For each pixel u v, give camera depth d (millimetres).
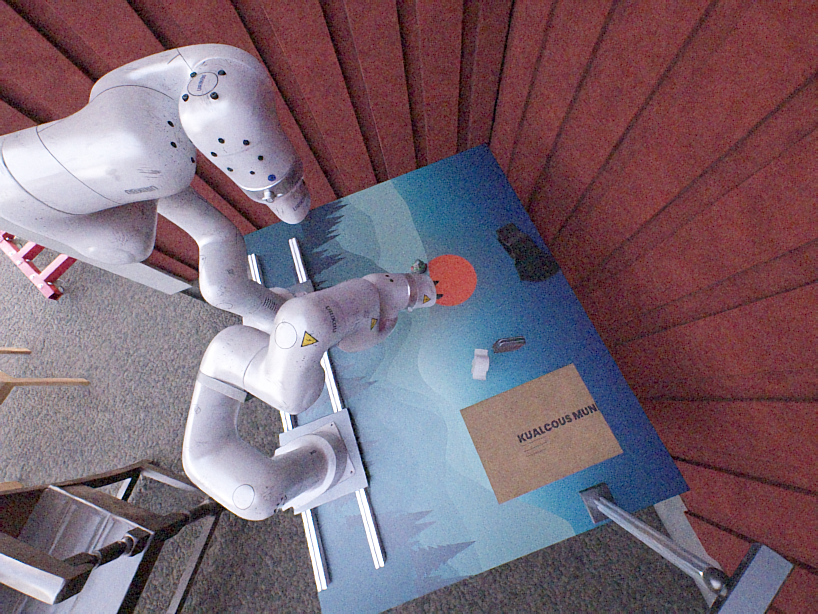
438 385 741
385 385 755
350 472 676
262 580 1312
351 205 926
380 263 857
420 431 714
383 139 1191
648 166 687
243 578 1322
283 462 495
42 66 688
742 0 459
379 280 554
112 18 661
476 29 965
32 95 738
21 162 263
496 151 1365
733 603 318
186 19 702
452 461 688
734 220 563
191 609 1308
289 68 879
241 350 394
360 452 715
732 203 556
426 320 793
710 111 535
